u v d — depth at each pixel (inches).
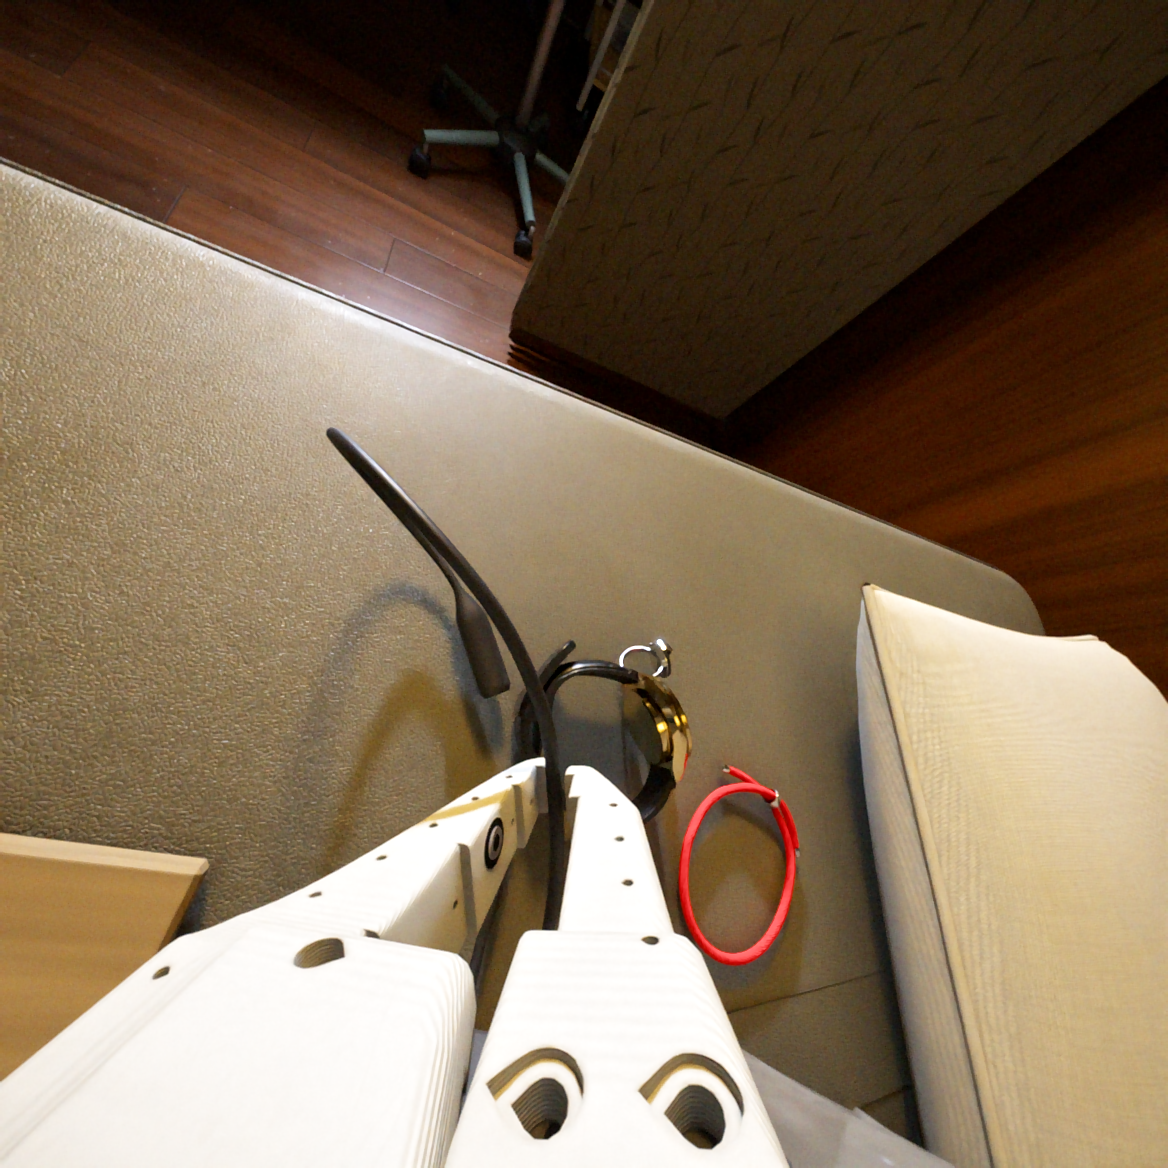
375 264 37.90
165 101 33.60
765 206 28.96
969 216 28.78
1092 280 24.07
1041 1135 6.06
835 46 22.17
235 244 32.88
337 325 7.62
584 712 7.50
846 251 31.26
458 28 52.55
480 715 6.70
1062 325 24.81
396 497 3.60
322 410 6.99
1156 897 6.86
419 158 41.58
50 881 4.04
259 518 6.13
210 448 6.11
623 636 8.33
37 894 3.98
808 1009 7.70
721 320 37.09
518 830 3.66
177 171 32.48
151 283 6.44
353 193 38.98
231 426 6.32
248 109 36.64
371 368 7.64
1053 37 21.43
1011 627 15.98
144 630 5.22
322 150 38.80
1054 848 6.79
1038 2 20.47
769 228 30.19
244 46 38.23
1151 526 20.38
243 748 5.31
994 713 7.66
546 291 35.65
